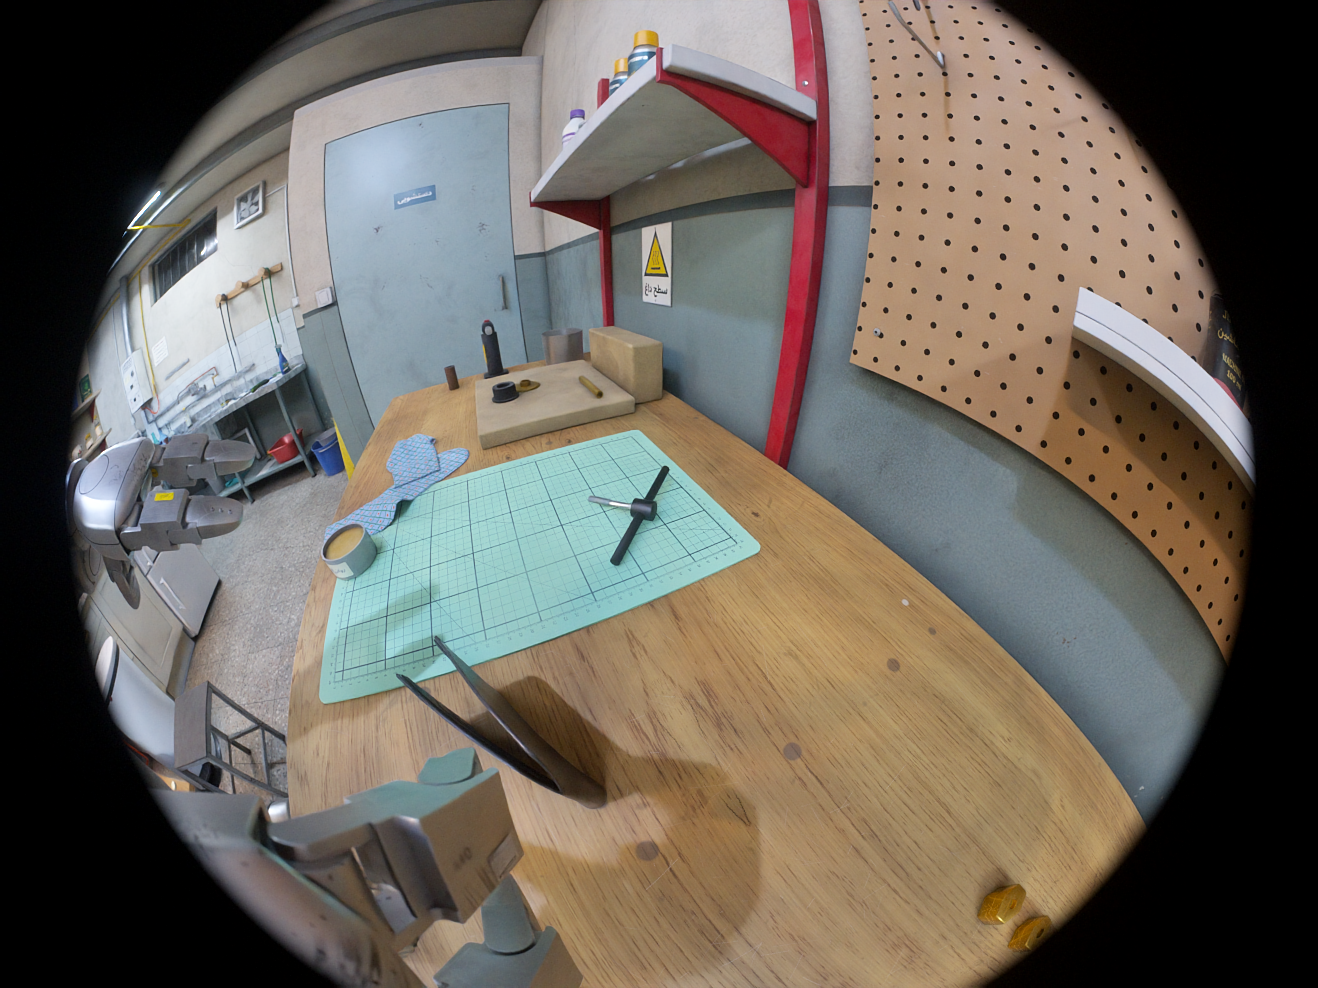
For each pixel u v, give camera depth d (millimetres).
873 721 189
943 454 267
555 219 1116
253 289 1251
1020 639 206
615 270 784
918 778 145
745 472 451
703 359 585
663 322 664
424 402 709
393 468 460
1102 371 98
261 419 1842
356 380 1240
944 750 156
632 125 262
